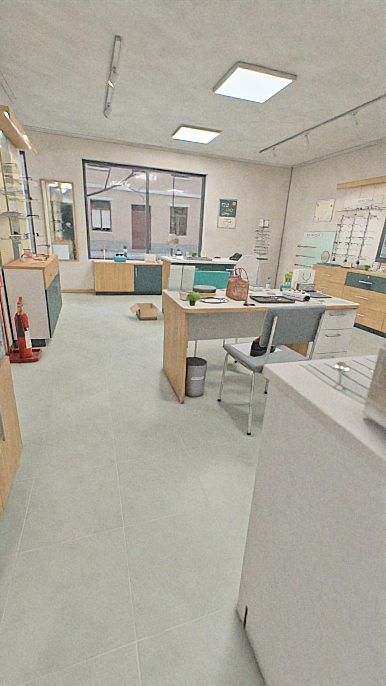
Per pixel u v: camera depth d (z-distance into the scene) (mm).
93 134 5049
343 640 589
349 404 624
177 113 3932
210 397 2408
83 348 3229
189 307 2054
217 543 1280
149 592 1097
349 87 3050
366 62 2625
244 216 6444
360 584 541
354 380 732
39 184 5171
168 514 1396
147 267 5829
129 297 5779
